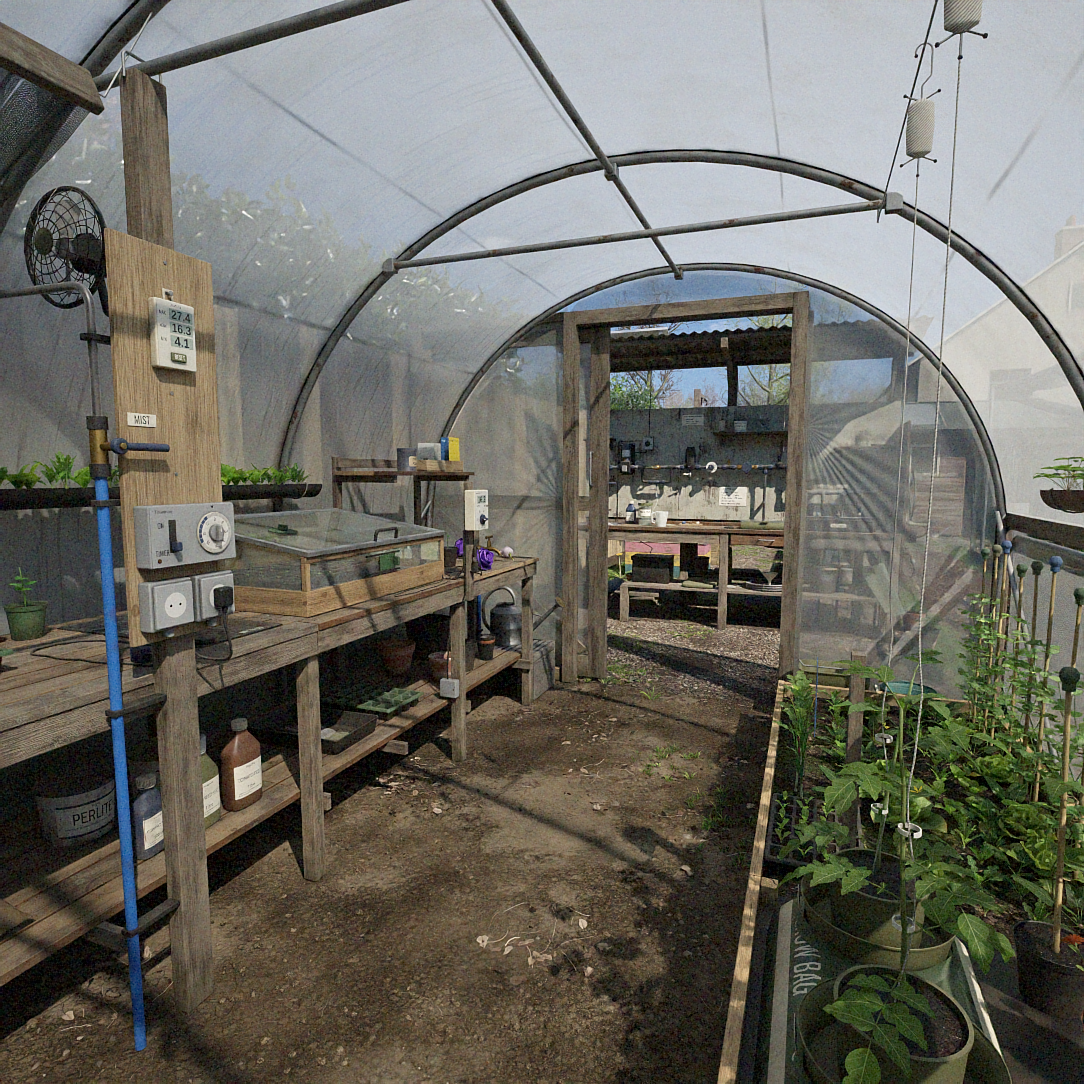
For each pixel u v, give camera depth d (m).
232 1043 1.393
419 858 2.079
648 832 2.233
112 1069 1.327
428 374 4.050
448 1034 1.416
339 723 2.445
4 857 1.597
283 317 2.419
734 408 5.369
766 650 4.531
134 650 1.472
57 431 2.172
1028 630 2.732
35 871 1.542
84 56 1.371
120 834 1.320
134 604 1.294
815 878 0.994
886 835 1.891
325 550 1.997
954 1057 0.892
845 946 1.232
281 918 1.794
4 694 1.267
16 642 1.658
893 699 2.947
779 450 5.279
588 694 3.623
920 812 1.878
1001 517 2.975
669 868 2.024
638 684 3.798
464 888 1.926
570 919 1.785
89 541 2.134
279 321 2.418
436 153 2.059
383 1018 1.458
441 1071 1.327
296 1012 1.475
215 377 1.449
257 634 1.749
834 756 2.355
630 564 7.843
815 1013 1.081
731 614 5.736
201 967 1.491
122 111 1.281
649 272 3.420
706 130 1.982
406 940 1.710
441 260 2.444
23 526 1.947
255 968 1.606
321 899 1.878
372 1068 1.333
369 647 3.553
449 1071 1.328
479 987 1.548
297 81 1.625
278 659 1.744
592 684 3.813
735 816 2.344
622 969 1.606
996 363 2.384
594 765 2.738
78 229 1.684
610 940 1.704
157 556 1.287
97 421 1.231
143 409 1.295
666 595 6.560
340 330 2.661
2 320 1.702
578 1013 1.474
